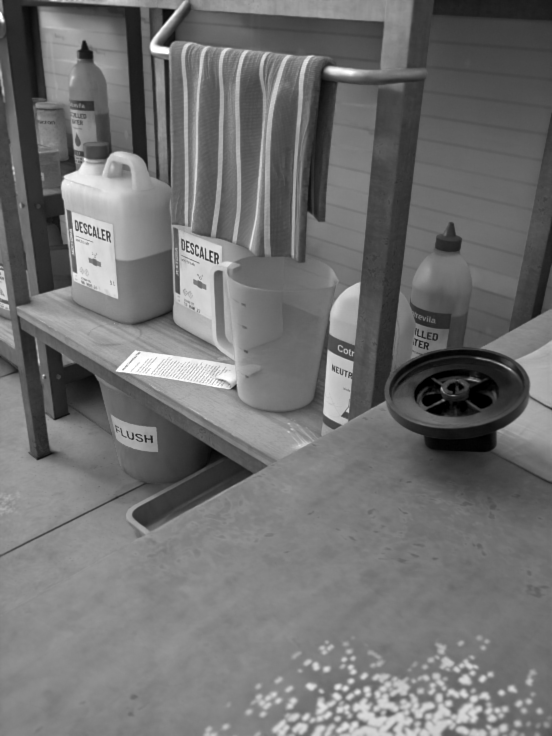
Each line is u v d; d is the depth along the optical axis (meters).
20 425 1.612
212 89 0.716
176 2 0.804
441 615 0.252
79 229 1.270
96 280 1.288
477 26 0.973
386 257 0.704
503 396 0.319
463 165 1.051
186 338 1.243
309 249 1.318
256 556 0.276
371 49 1.099
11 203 1.267
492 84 0.983
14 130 1.357
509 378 0.329
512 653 0.239
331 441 0.348
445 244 0.943
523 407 0.308
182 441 1.388
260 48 1.253
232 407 1.042
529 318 1.015
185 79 0.743
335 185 1.229
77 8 1.585
